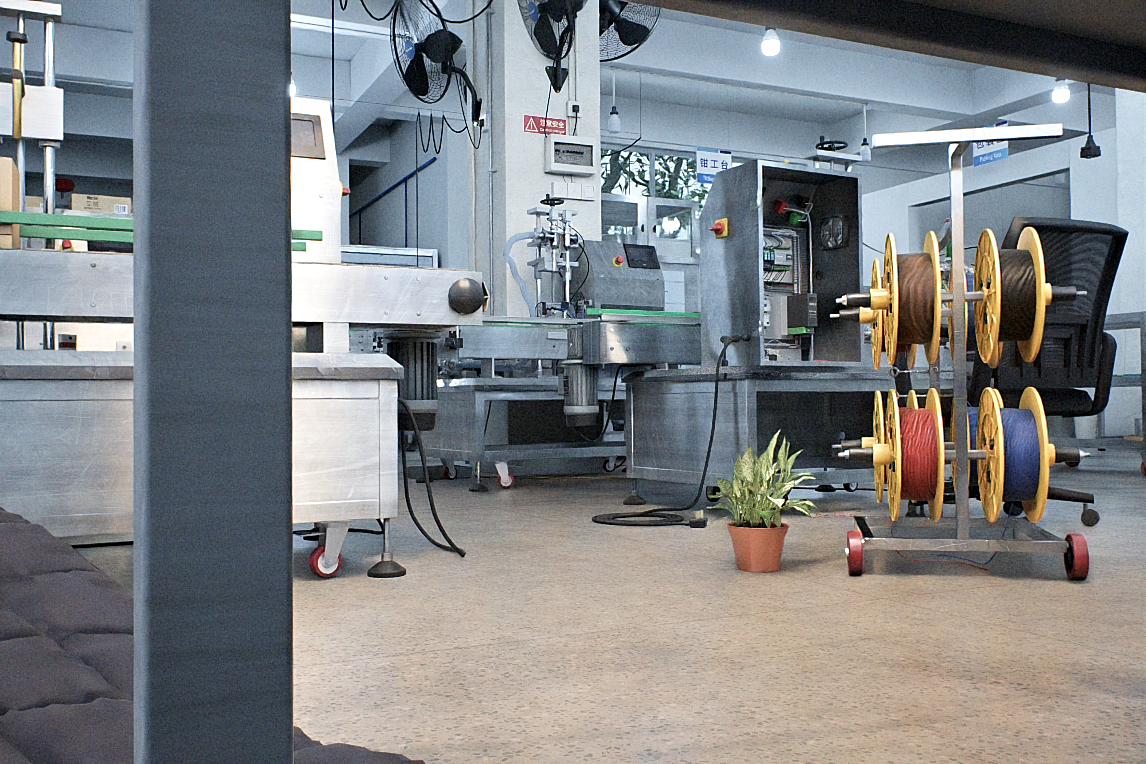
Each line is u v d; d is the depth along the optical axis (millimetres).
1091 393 9130
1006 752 1184
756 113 11680
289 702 330
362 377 2416
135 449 339
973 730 1263
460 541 3048
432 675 1546
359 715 1350
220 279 324
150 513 313
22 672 1063
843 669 1555
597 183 6010
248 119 328
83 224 2237
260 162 330
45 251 2216
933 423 2304
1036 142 13138
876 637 1762
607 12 6405
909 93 9895
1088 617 1905
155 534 314
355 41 9233
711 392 3653
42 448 2143
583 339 4104
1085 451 7761
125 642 1184
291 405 333
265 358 329
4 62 8526
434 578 2406
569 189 5894
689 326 4205
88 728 1018
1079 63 511
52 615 1181
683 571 2468
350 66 9733
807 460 4535
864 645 1706
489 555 2761
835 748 1203
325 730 1289
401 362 2792
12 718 1007
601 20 6414
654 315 4118
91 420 2183
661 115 11194
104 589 1252
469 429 4857
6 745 973
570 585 2295
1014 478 2245
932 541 2354
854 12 451
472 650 1700
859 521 2713
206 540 320
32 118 2439
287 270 333
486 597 2163
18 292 2179
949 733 1253
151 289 315
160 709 313
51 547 1291
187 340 319
